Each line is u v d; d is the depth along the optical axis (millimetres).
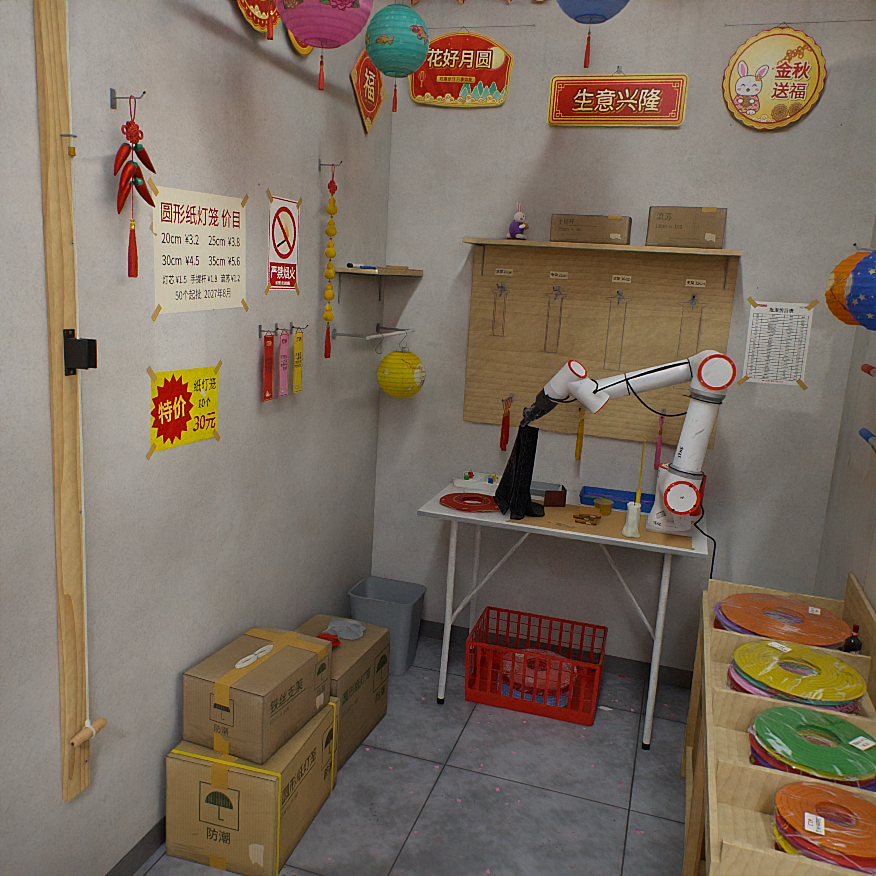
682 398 3118
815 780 1583
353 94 2904
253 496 2544
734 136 2922
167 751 2253
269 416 2582
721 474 3137
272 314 2525
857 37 2762
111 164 1774
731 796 1631
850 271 2114
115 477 1905
